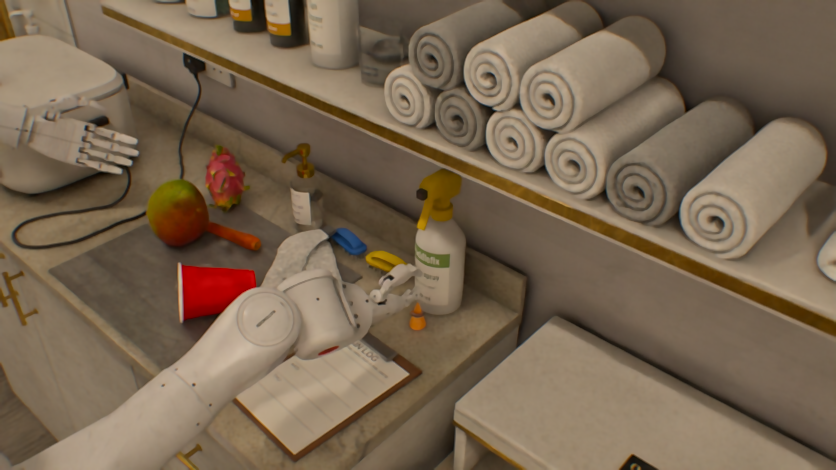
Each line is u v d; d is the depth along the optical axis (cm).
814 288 67.4
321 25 103.3
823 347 92.9
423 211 113.0
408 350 116.2
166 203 129.3
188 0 122.7
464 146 88.1
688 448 97.5
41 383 179.9
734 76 86.0
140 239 139.1
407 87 90.2
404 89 90.4
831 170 83.2
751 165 71.4
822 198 79.7
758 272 69.3
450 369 113.0
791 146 75.1
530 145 81.1
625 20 85.8
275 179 156.3
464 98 85.0
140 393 81.7
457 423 104.9
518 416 101.7
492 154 85.2
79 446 76.7
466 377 118.7
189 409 81.3
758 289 68.4
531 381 107.0
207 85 164.8
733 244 69.5
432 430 116.9
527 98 79.0
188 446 122.1
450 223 115.6
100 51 193.2
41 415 197.7
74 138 134.4
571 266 115.3
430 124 92.4
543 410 102.6
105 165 137.4
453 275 118.7
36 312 151.9
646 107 82.8
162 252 135.9
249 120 159.4
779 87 83.1
